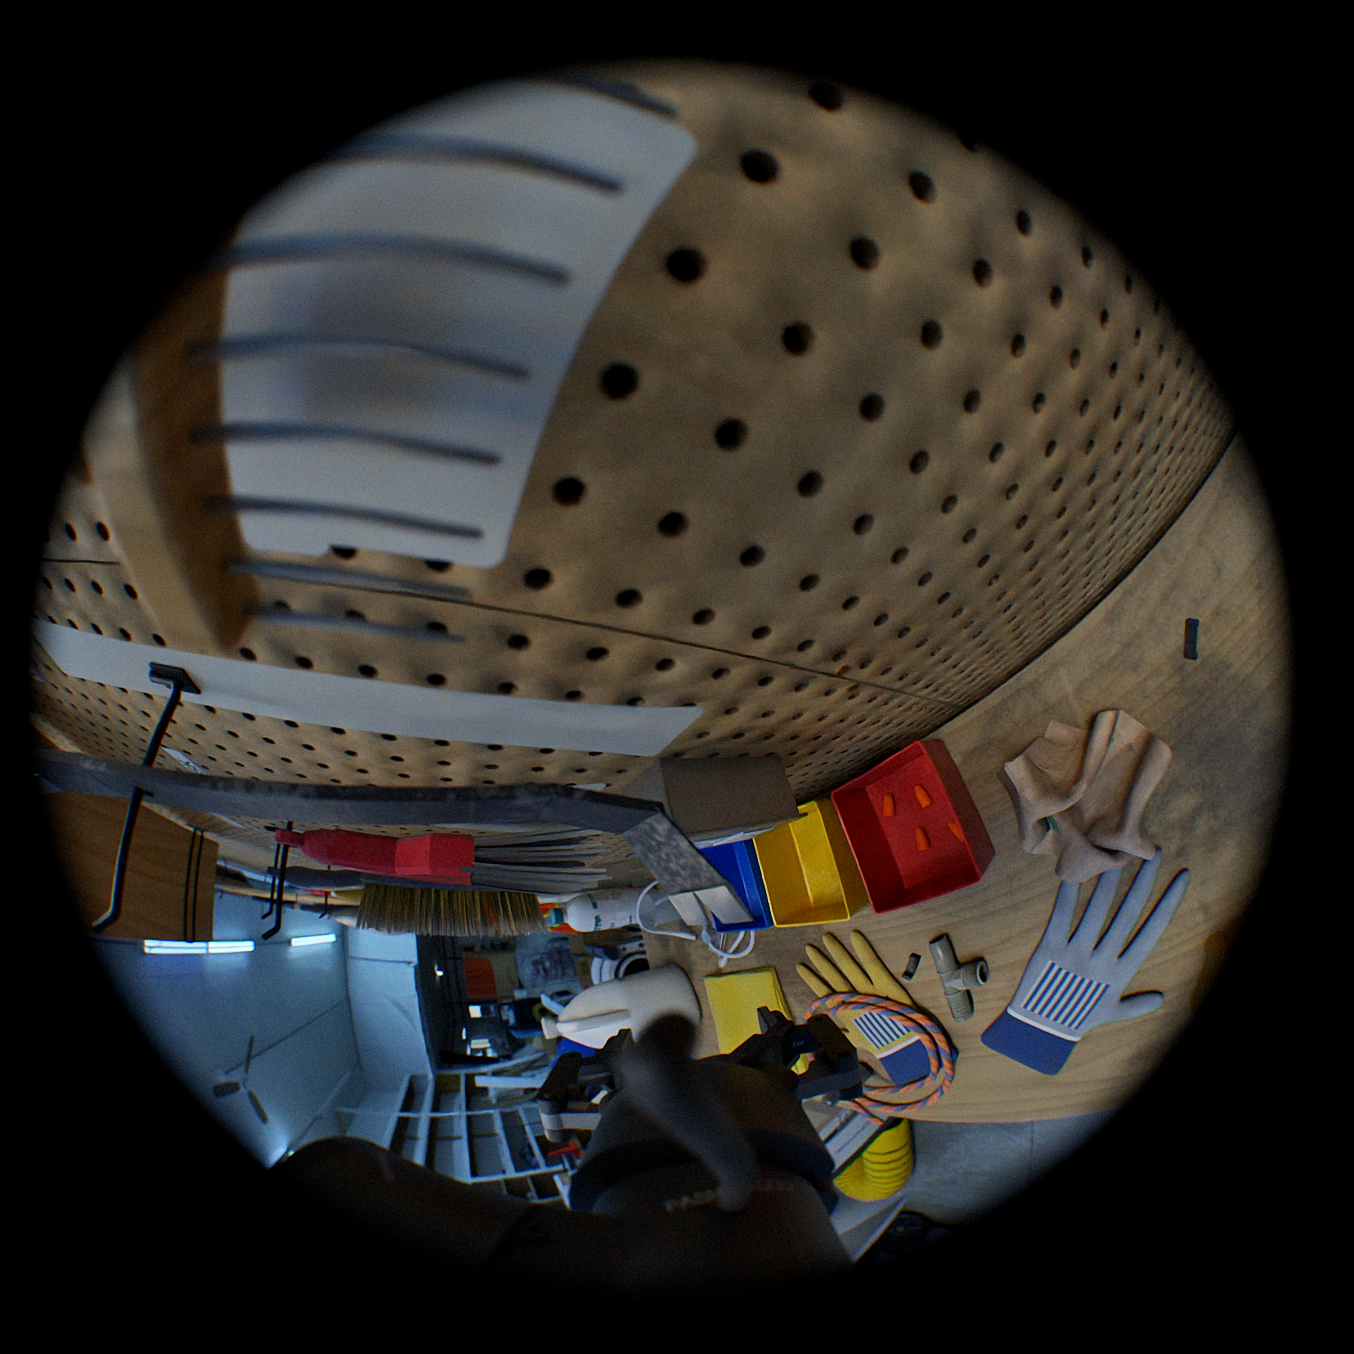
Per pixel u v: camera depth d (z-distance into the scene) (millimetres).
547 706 132
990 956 179
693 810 188
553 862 216
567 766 186
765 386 53
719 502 76
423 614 83
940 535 93
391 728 122
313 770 140
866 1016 251
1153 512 77
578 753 174
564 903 1821
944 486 76
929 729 324
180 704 69
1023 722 215
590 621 100
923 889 242
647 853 143
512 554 76
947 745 281
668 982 531
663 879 143
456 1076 4153
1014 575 118
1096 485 69
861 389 53
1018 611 149
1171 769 83
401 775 164
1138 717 117
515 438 54
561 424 54
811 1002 330
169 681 54
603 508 72
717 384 52
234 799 57
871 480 74
